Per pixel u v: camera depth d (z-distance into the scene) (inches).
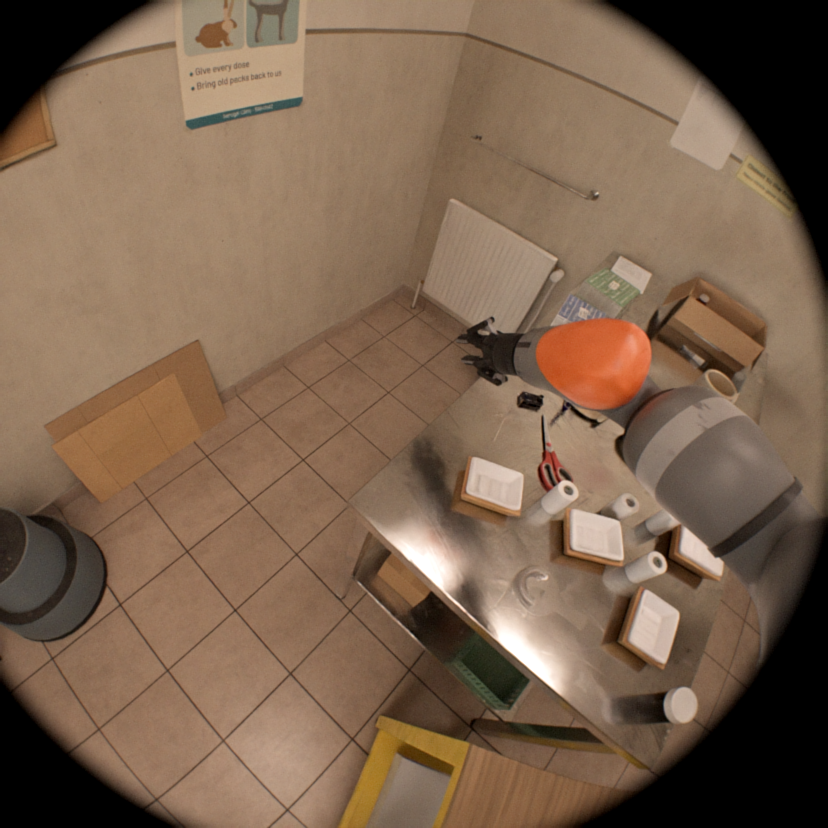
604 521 31.62
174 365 60.48
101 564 54.71
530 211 70.93
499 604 28.33
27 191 32.02
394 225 82.48
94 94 31.00
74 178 34.78
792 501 13.17
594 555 30.14
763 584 11.42
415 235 91.37
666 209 55.88
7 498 50.40
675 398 16.30
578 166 61.17
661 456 15.85
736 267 53.11
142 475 65.46
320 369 85.21
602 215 62.94
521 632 27.34
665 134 50.30
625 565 31.44
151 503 63.15
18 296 37.34
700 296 52.93
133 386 56.77
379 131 61.79
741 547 14.02
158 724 45.98
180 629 53.35
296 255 66.54
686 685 26.07
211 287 57.35
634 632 27.37
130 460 62.15
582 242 67.68
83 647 49.40
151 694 47.92
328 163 58.63
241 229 54.79
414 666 55.36
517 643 26.86
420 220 88.33
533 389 41.60
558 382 22.61
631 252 62.96
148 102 35.33
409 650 56.56
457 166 75.39
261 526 63.99
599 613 28.82
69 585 46.88
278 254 63.30
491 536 31.36
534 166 65.90
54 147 31.46
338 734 48.97
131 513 61.62
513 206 72.55
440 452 35.26
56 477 55.72
